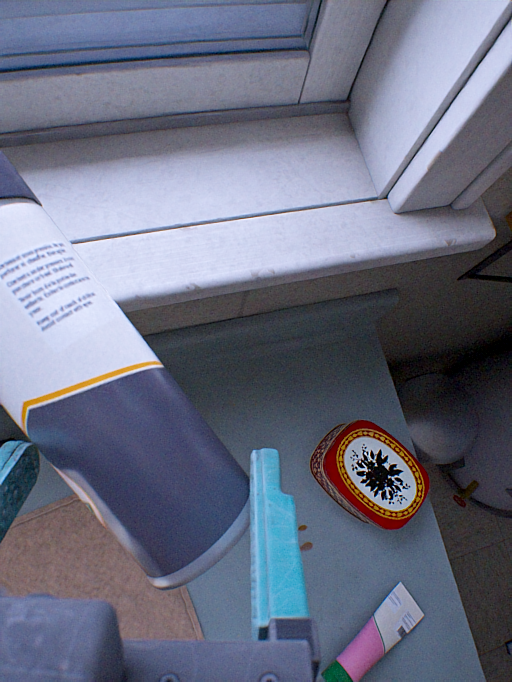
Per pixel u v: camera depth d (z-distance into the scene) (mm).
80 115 262
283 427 542
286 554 127
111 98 256
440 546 529
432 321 809
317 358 574
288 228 279
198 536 155
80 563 466
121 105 263
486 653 1331
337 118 310
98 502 154
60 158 269
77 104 254
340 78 285
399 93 249
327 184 293
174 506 153
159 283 256
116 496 151
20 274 142
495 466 1212
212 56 251
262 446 532
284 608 112
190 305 411
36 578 456
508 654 1339
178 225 269
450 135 223
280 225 278
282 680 86
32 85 234
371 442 479
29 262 145
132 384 155
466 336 1152
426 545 527
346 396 565
